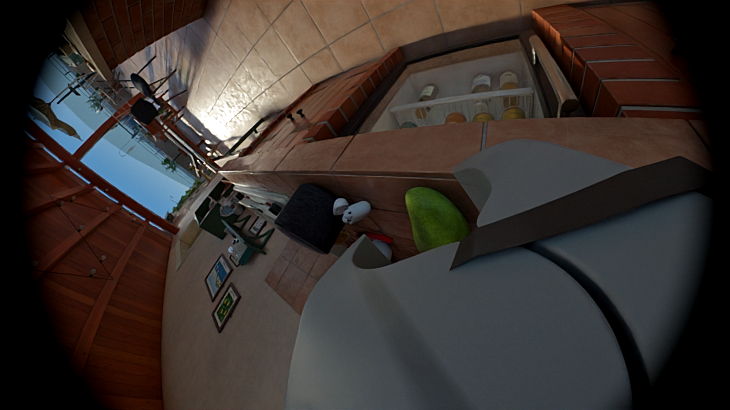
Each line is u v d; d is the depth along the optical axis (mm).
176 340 1121
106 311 968
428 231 189
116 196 2375
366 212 295
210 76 1676
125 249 1726
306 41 989
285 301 927
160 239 2885
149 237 2617
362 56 952
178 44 1393
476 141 178
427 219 182
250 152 904
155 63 1904
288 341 763
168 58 1676
